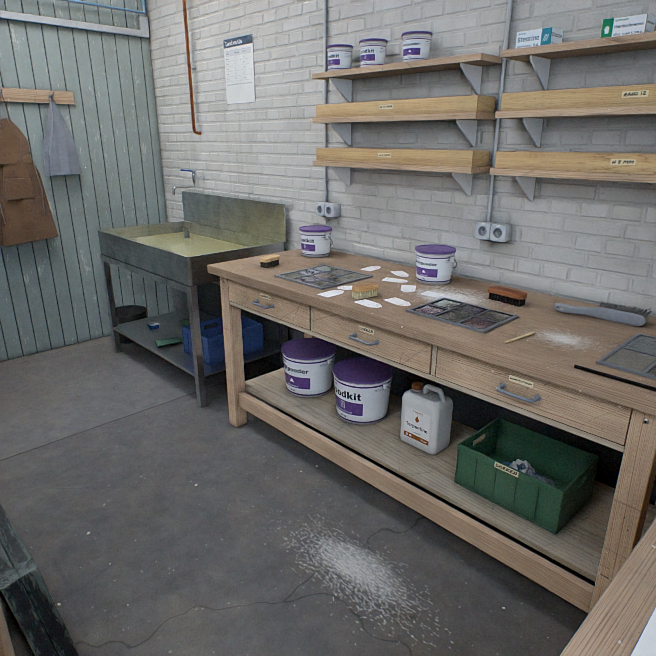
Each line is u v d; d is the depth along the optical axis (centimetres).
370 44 231.3
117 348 385.2
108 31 363.7
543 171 187.2
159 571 190.7
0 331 364.8
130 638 165.1
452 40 218.5
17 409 304.5
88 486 237.2
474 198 228.1
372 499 229.0
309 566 193.1
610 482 213.2
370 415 243.2
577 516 186.0
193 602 178.0
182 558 196.6
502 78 205.4
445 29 219.6
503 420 215.9
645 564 80.1
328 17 262.4
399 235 261.9
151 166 409.8
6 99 333.6
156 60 386.5
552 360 148.8
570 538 175.7
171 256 289.9
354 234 283.6
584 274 201.9
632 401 130.1
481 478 194.8
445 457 220.3
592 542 174.0
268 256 257.5
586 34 182.9
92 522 215.0
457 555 198.3
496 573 190.1
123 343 402.8
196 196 380.8
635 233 186.0
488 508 189.9
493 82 210.1
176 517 217.9
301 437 247.7
